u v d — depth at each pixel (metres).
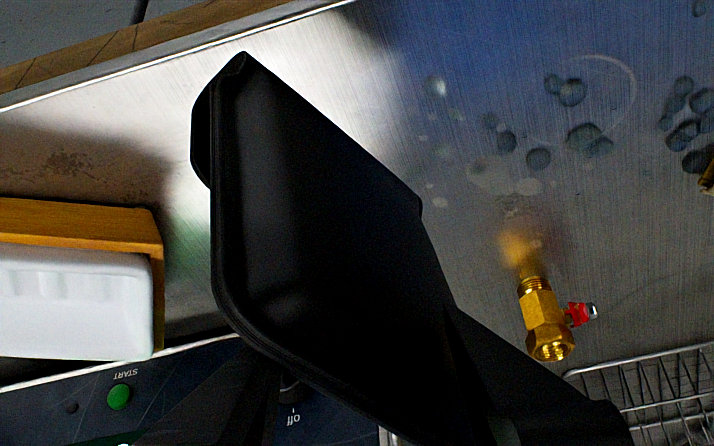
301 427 0.395
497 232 0.419
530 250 0.433
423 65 0.329
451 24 0.314
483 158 0.374
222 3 0.336
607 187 0.395
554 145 0.370
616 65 0.334
